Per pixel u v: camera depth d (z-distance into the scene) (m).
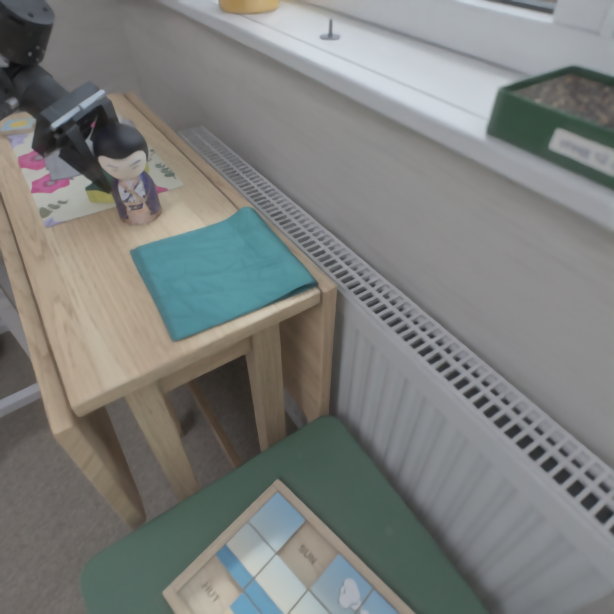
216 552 0.592
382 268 0.676
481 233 0.487
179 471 0.682
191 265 0.583
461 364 0.519
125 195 0.623
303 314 0.642
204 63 0.930
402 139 0.532
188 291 0.547
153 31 1.114
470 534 0.589
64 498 1.102
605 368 0.425
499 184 0.443
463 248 0.519
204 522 0.629
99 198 0.692
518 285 0.473
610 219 0.328
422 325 0.564
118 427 1.238
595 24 0.431
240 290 0.548
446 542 0.647
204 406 1.122
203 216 0.671
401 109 0.460
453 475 0.556
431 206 0.536
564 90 0.386
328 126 0.648
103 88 1.379
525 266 0.456
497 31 0.515
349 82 0.512
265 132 0.822
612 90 0.385
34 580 0.977
